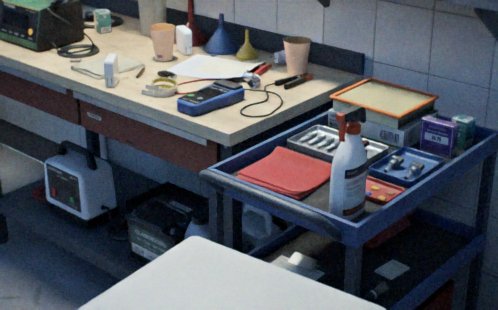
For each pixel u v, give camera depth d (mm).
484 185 2317
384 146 2213
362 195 1876
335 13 2640
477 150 2170
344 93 2365
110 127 2620
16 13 2914
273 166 2112
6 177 4000
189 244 1709
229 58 2797
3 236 3417
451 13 2366
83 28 2976
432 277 2172
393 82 2573
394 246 2385
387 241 2411
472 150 2147
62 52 2840
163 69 2691
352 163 1813
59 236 3086
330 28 2672
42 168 4092
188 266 1631
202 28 3045
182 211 2783
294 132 2288
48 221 3161
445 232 2459
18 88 2922
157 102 2411
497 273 2535
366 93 2362
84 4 3481
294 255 2314
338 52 2656
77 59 2793
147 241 2808
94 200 3068
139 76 2615
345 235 1807
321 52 2703
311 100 2448
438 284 2212
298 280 1583
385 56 2563
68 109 2749
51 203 3200
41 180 3516
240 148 2308
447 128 2157
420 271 2262
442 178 2047
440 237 2432
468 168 2156
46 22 2845
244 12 2905
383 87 2400
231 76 2593
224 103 2365
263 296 1534
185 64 2734
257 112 2334
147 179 3494
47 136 4047
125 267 2857
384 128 2245
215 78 2591
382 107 2264
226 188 2028
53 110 2813
